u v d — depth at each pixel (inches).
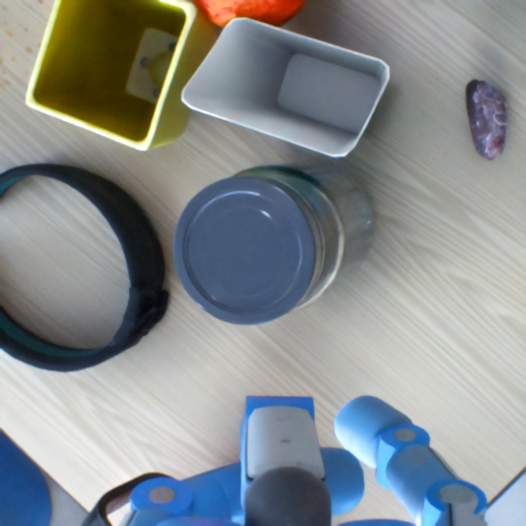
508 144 19.89
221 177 22.10
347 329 21.70
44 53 19.19
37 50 23.12
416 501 9.39
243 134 21.75
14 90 23.51
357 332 21.64
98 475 24.54
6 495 55.77
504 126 19.23
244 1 17.95
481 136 19.24
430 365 21.21
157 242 22.62
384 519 6.51
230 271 16.24
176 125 19.96
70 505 60.33
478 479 21.26
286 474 6.67
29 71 23.29
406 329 21.26
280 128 17.87
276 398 8.66
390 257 21.11
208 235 16.27
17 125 23.64
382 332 21.45
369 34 20.46
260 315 16.14
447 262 20.72
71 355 23.01
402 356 21.39
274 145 21.56
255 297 16.17
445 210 20.55
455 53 19.93
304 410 8.36
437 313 20.97
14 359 24.80
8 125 23.72
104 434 24.26
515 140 19.82
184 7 18.09
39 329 24.38
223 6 18.18
